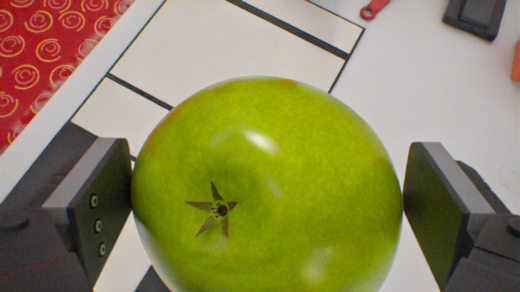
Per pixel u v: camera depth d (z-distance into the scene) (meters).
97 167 0.107
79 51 0.459
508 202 0.441
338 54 0.483
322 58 0.479
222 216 0.107
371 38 0.497
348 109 0.127
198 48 0.470
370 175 0.115
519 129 0.472
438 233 0.104
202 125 0.110
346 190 0.109
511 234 0.083
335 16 0.500
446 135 0.462
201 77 0.458
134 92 0.445
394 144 0.453
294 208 0.104
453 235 0.096
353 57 0.486
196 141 0.108
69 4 0.478
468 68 0.494
